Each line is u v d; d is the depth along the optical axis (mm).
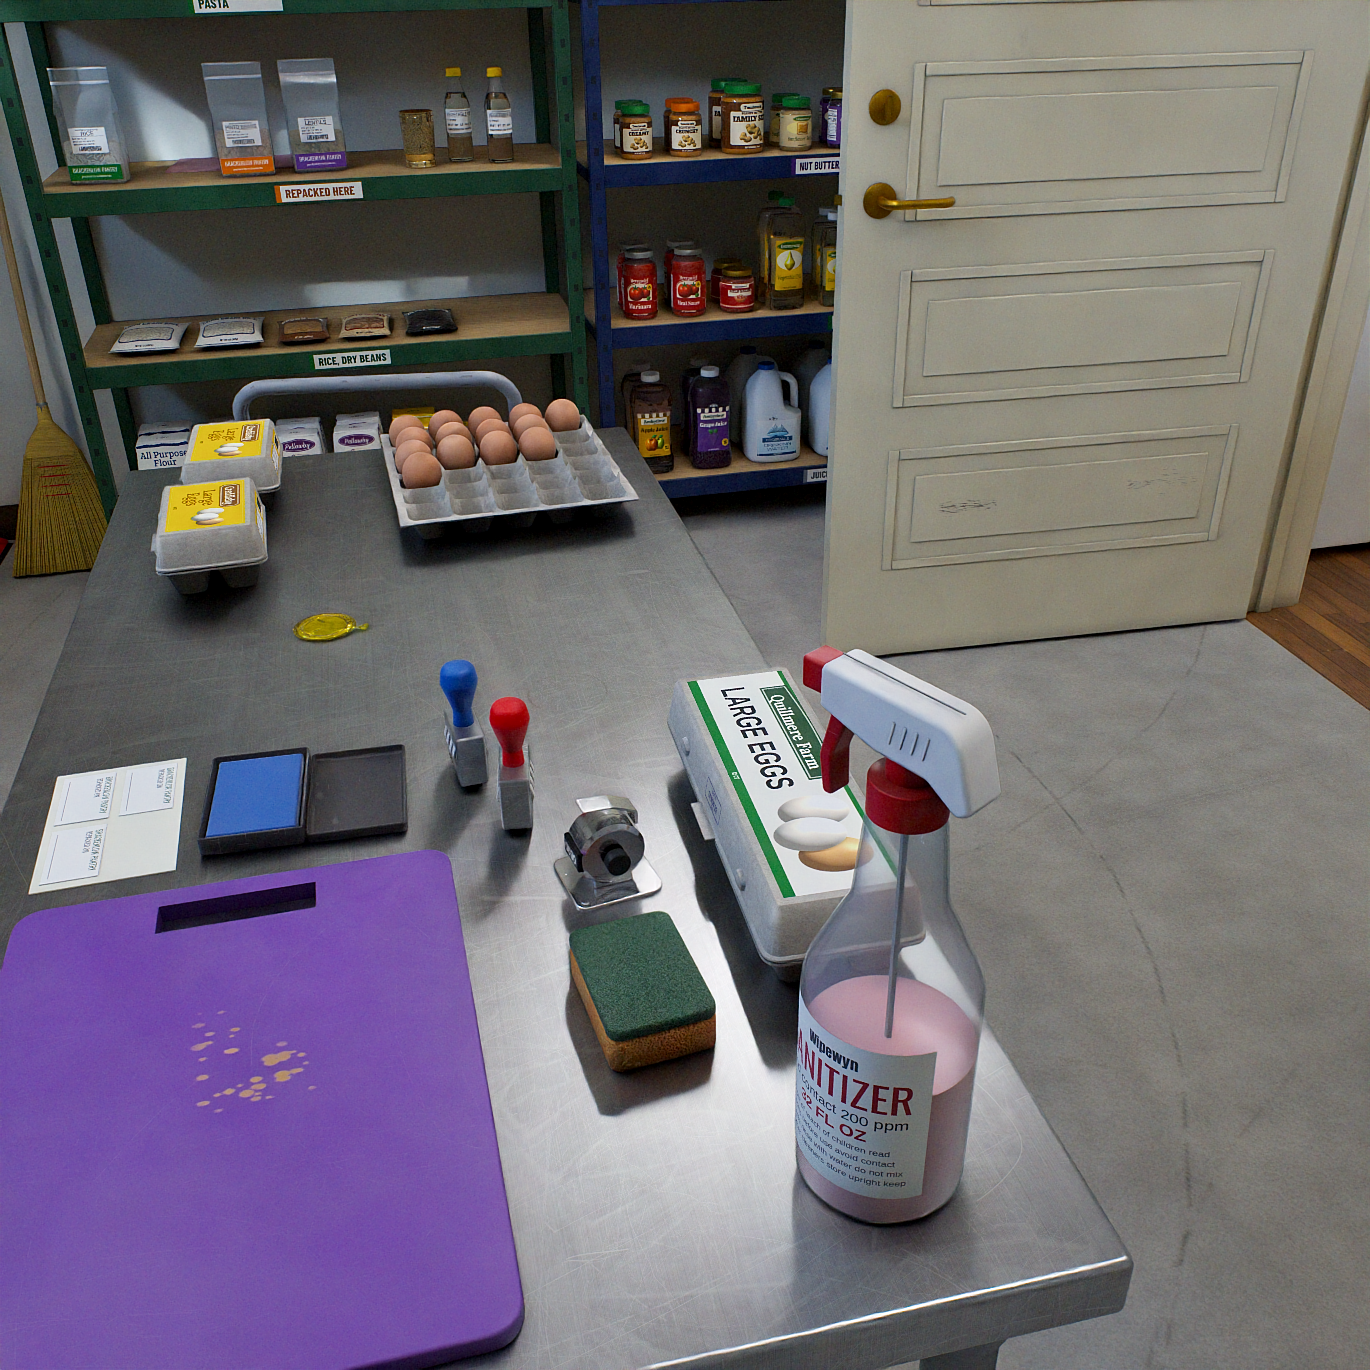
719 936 851
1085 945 2127
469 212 3501
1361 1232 1654
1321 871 2283
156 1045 757
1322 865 2297
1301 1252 1630
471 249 3548
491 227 3532
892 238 2506
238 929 845
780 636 3072
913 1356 634
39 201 2856
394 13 3239
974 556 2874
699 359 3563
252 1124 706
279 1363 587
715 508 3759
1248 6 2414
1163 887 2252
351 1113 711
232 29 3178
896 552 2840
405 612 1266
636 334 3298
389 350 3178
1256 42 2448
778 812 852
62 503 3374
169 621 1257
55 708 1118
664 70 3442
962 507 2810
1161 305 2666
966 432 2731
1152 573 2983
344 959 819
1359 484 3299
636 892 886
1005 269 2571
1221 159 2540
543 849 935
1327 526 3340
